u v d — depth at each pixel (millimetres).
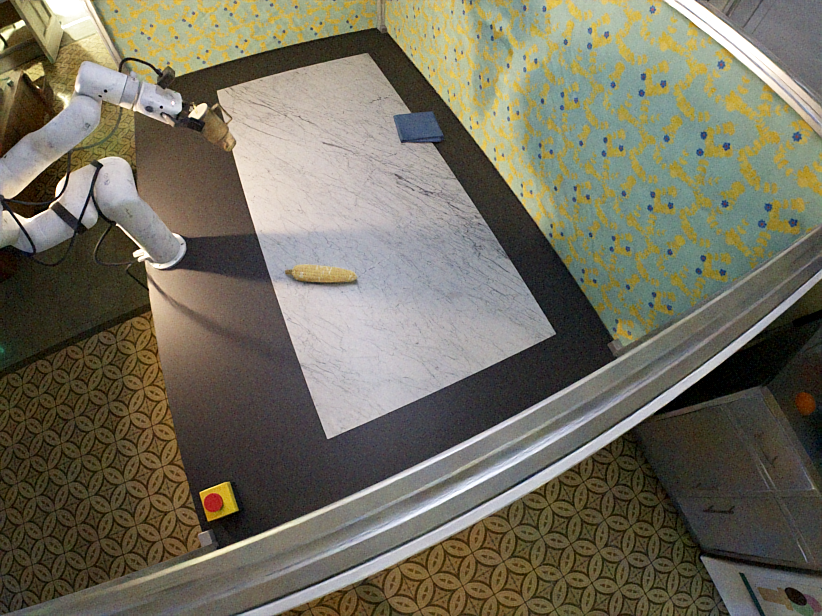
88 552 1342
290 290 1026
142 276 1932
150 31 1206
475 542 1505
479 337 1002
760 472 1042
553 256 1129
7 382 1614
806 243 256
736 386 1117
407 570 1444
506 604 1399
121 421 1605
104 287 1889
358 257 1083
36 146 662
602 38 682
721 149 558
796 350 1011
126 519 1426
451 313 1026
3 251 1800
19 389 1608
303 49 1524
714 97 531
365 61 1498
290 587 148
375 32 1612
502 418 916
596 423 187
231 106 1338
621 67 674
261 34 1430
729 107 514
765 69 423
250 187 1171
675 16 526
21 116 2036
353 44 1556
